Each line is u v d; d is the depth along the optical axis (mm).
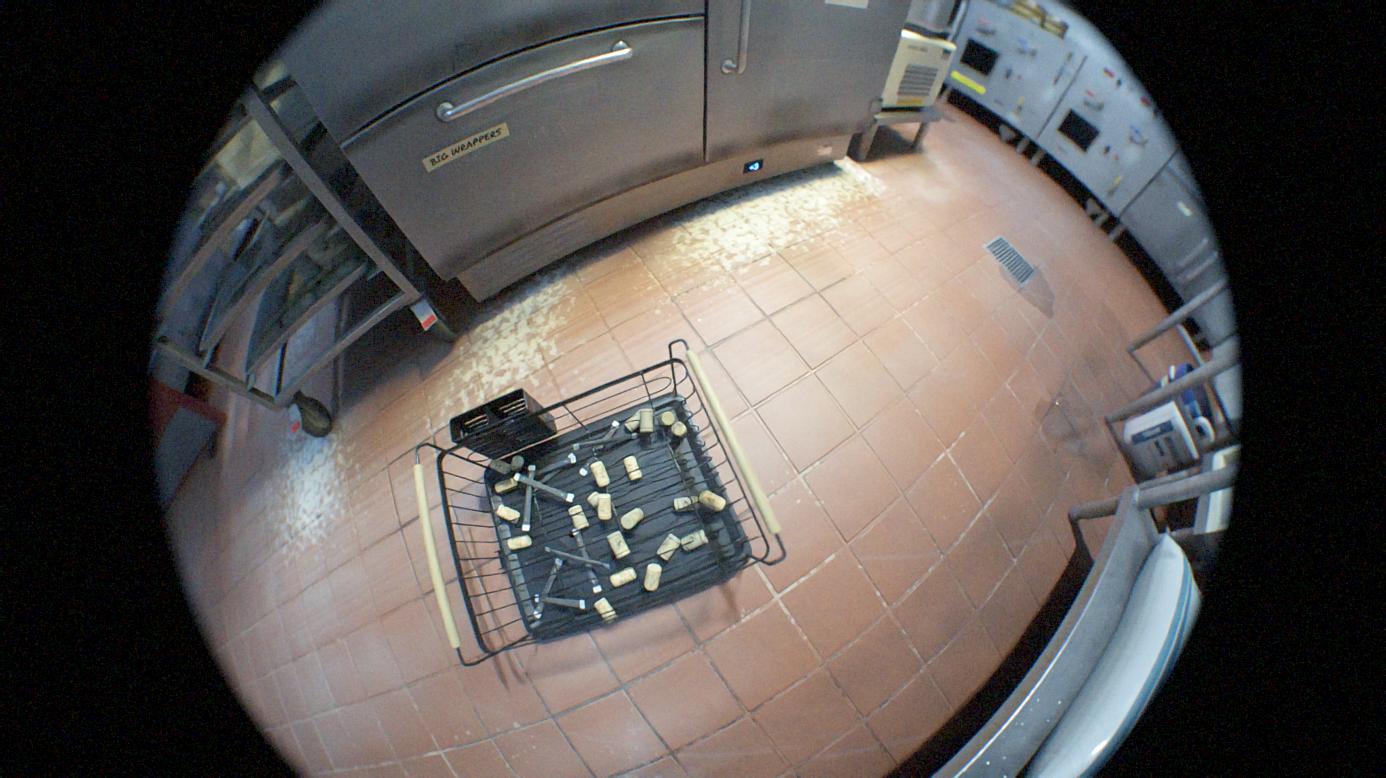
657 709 443
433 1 187
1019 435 619
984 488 576
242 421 636
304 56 132
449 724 398
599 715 435
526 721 420
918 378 678
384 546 531
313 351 737
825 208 895
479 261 620
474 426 490
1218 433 424
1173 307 895
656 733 425
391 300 551
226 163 300
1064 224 1019
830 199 914
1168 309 877
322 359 503
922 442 621
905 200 942
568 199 601
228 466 568
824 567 537
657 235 838
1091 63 551
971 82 1236
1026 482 575
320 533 526
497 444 495
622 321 732
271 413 649
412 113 301
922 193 969
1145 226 779
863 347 707
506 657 468
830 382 673
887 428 634
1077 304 801
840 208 898
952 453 609
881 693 438
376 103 253
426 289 799
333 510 552
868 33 499
